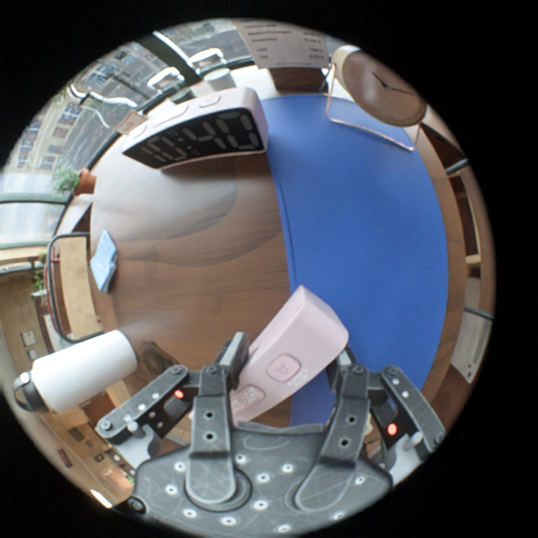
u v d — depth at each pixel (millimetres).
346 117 88
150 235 191
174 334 195
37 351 1268
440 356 70
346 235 118
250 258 151
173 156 147
